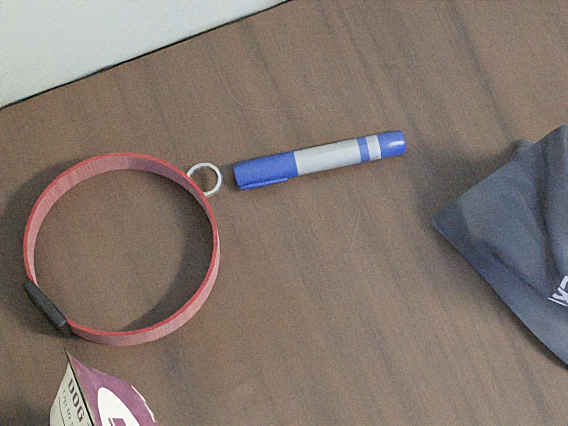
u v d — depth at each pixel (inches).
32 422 43.77
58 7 43.35
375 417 43.69
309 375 44.08
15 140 46.39
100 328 44.58
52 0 42.91
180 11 46.21
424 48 47.14
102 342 44.29
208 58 47.13
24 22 43.37
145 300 44.82
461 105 46.55
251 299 44.79
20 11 42.78
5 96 46.71
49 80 46.88
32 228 44.84
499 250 43.45
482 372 44.04
